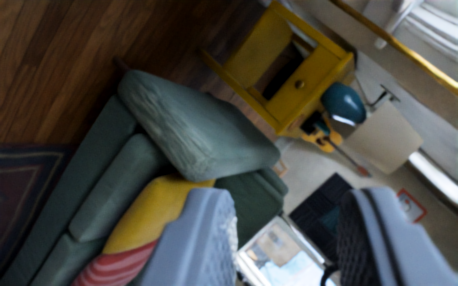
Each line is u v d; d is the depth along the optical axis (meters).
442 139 1.095
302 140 3.732
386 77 1.028
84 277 1.070
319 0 1.024
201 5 1.123
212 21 1.237
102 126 0.974
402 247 0.052
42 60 0.833
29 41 0.760
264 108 1.169
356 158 3.428
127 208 1.047
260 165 1.236
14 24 0.702
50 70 0.879
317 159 3.641
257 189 1.307
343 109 1.067
